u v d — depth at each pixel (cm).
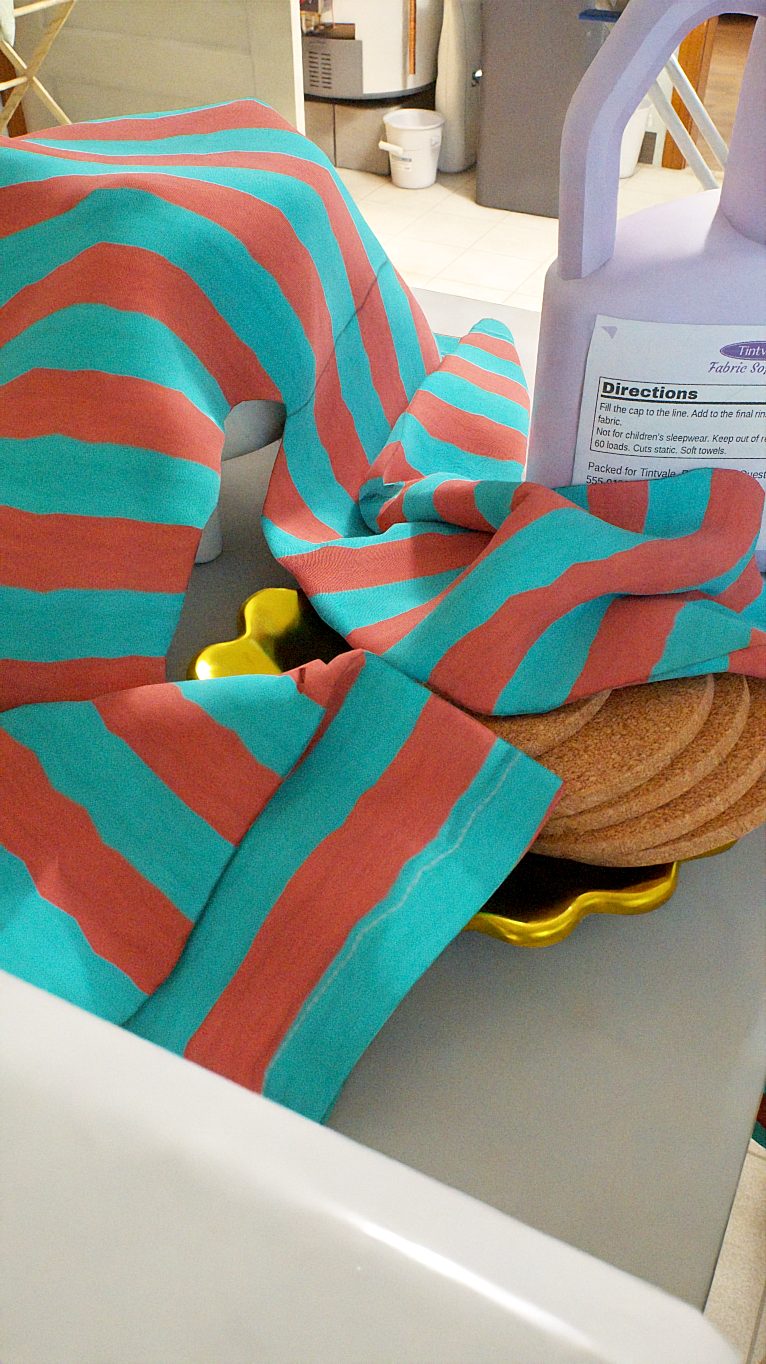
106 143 47.4
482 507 42.1
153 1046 15.7
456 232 329.7
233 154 45.3
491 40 314.7
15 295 40.5
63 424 36.4
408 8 339.0
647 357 42.1
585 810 33.4
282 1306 12.2
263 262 41.7
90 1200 13.0
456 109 355.2
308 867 32.2
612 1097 31.2
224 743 34.4
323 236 44.6
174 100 266.8
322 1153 14.1
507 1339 11.9
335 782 34.2
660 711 34.8
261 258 41.6
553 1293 12.6
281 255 42.3
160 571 37.3
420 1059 32.0
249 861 32.9
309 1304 12.2
